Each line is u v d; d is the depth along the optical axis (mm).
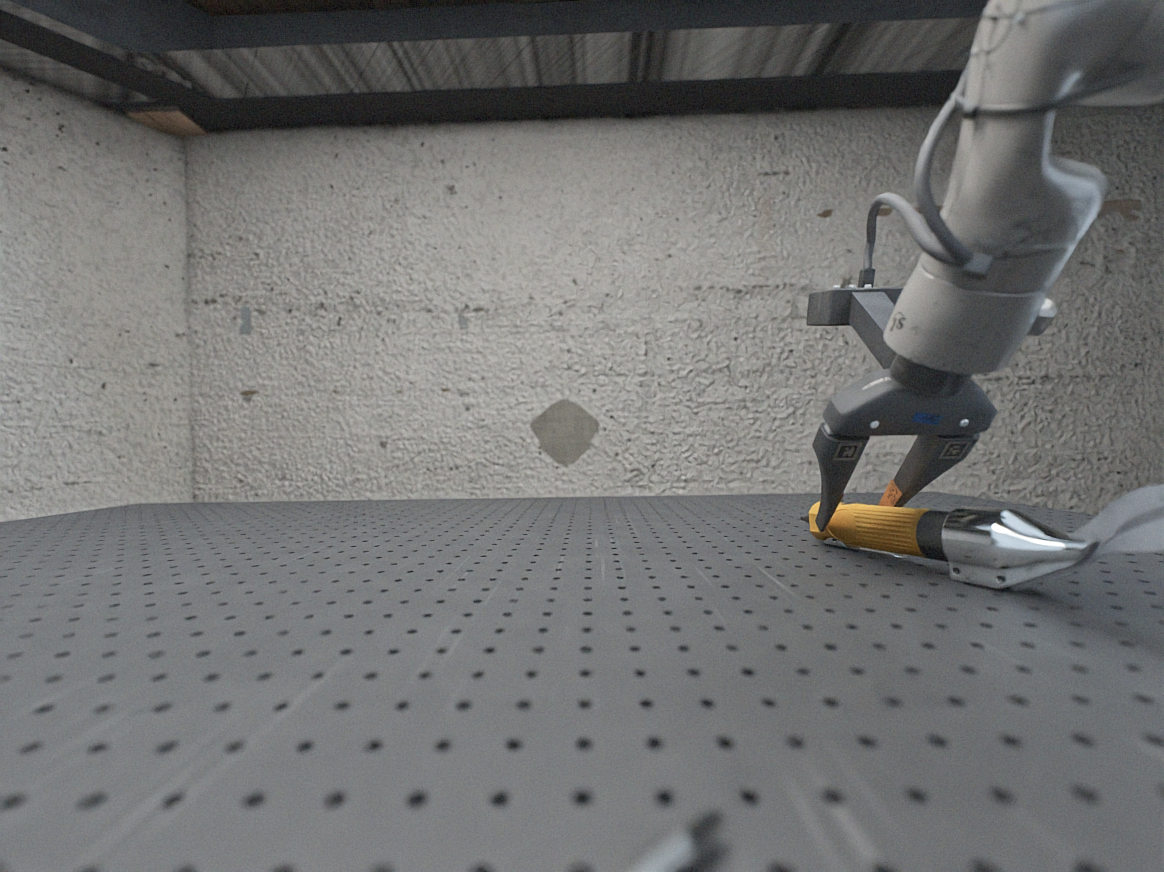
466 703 194
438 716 184
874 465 1217
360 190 1244
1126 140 1189
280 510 778
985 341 283
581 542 494
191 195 1260
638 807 136
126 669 227
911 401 338
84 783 150
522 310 1236
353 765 156
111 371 1162
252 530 597
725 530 546
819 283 1210
